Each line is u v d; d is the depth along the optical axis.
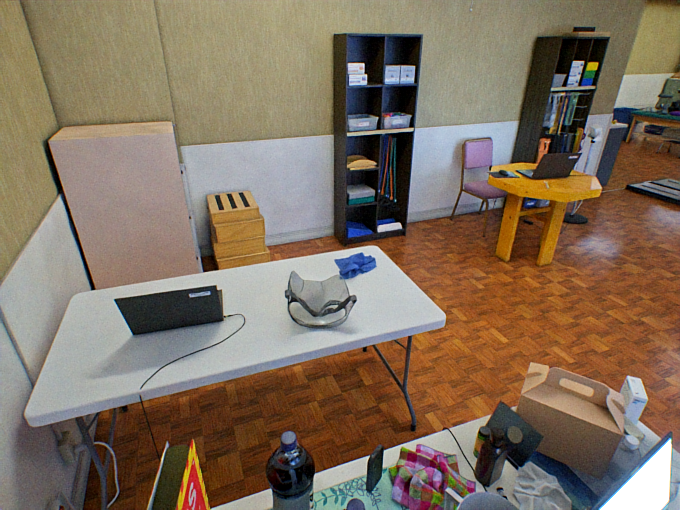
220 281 1.981
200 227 3.655
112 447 1.979
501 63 4.117
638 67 12.254
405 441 2.013
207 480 1.830
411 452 1.112
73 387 1.364
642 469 0.864
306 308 1.629
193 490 0.810
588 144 5.075
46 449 1.507
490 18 3.862
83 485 1.787
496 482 1.071
